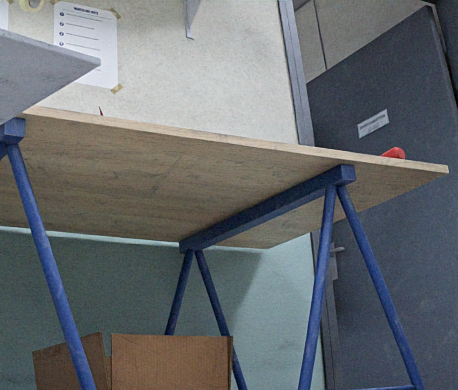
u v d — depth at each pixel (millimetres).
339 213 2122
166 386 1518
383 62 3832
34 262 2172
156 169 1770
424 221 3366
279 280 2442
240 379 2133
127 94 2556
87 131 1570
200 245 2229
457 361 2990
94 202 1980
